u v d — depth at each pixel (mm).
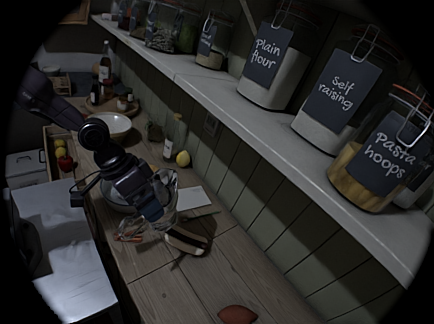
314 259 543
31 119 1330
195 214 723
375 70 255
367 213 242
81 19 952
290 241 595
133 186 336
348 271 472
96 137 288
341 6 325
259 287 583
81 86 1194
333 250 495
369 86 268
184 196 763
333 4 338
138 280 489
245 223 730
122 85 1400
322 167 303
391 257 195
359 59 267
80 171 1015
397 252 198
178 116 771
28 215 561
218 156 766
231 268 605
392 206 287
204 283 542
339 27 375
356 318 466
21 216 545
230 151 710
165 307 461
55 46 1134
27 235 478
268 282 605
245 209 714
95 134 288
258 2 424
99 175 339
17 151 1380
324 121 330
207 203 774
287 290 602
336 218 239
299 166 277
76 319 413
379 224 231
